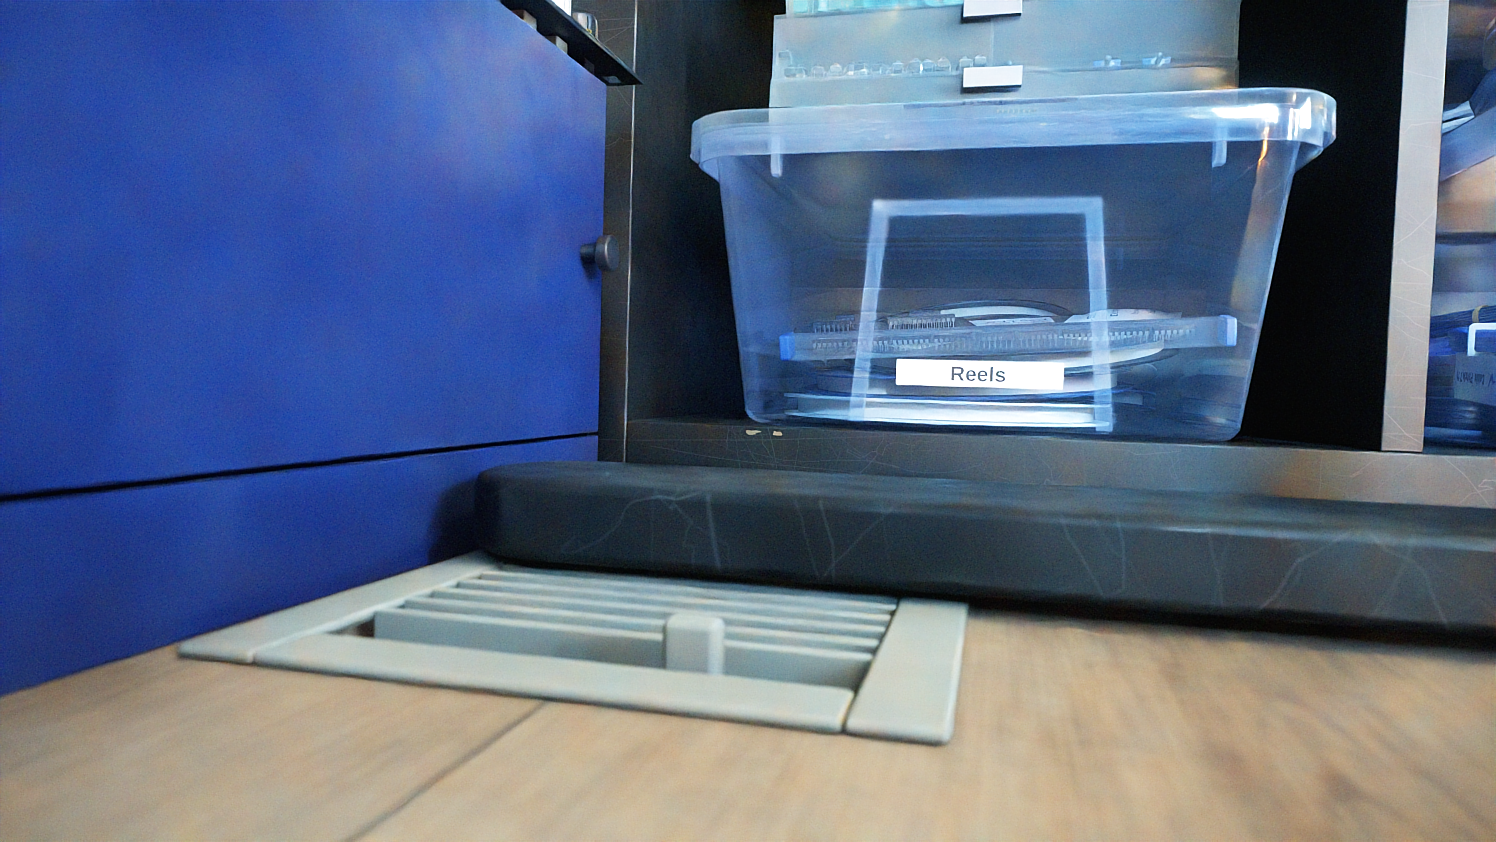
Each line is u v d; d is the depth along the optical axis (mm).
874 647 218
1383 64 431
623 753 157
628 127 491
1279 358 572
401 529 290
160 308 204
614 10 491
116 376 194
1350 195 465
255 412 231
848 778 150
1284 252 570
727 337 675
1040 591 248
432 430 304
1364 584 230
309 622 220
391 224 279
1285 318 563
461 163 314
